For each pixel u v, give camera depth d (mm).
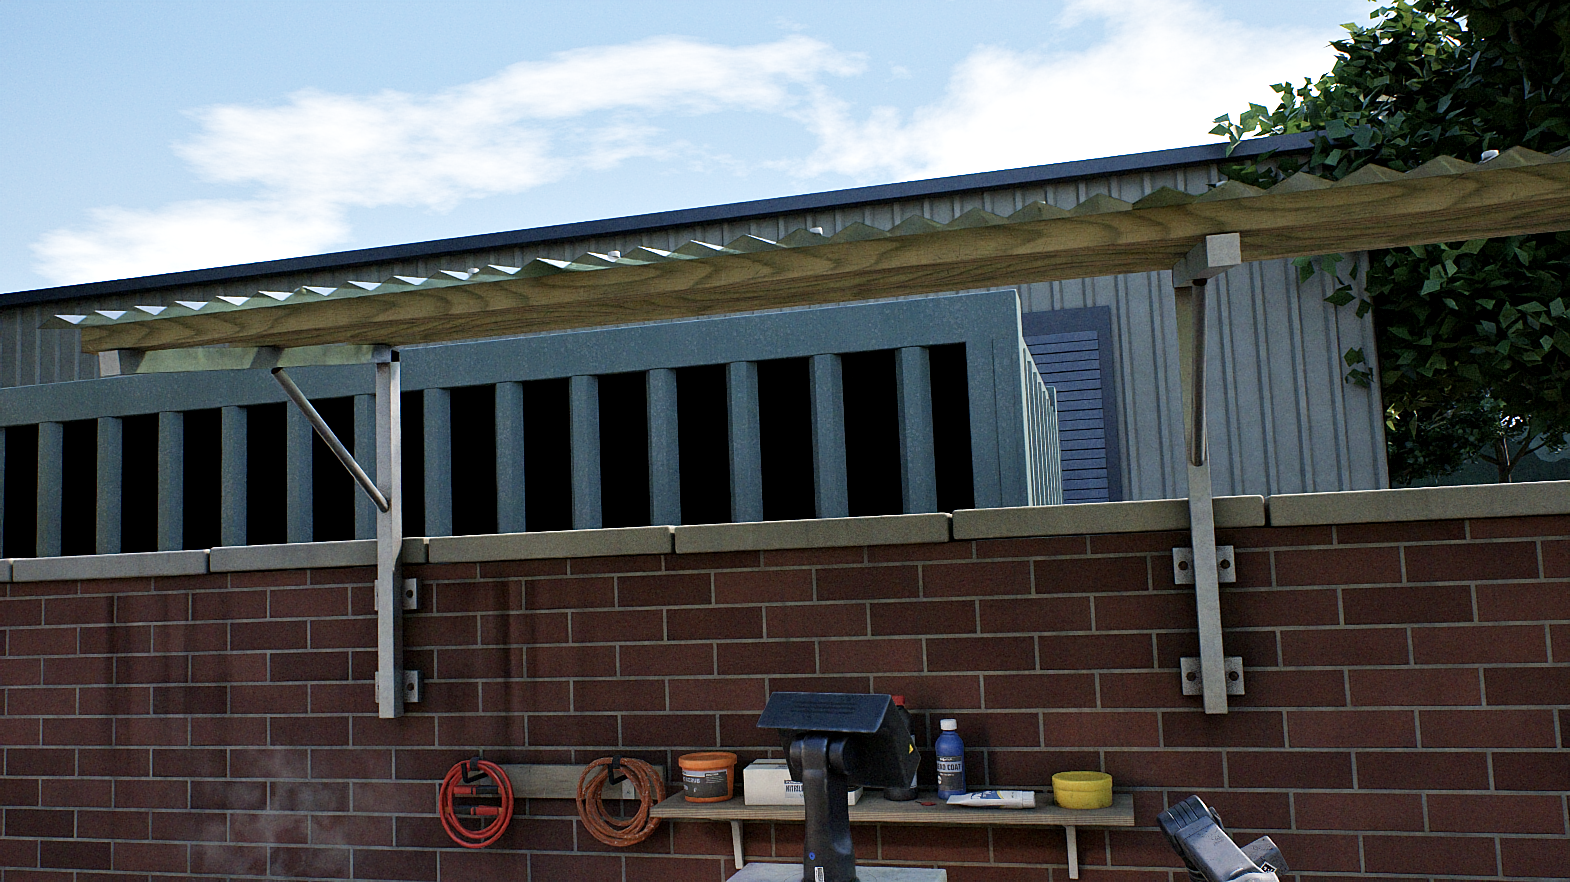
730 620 2600
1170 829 1795
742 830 2551
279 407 4363
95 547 4533
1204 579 2284
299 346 2428
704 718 2598
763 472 3849
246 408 4400
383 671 2741
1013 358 3634
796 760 1654
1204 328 2038
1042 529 2414
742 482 3828
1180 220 1601
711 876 2565
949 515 2500
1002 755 2423
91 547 4538
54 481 4587
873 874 1670
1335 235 1884
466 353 4140
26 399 4642
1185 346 2328
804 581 2563
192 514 4427
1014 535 2430
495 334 2734
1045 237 1648
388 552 2763
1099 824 2174
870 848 2479
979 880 2416
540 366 4060
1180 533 2366
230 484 4351
